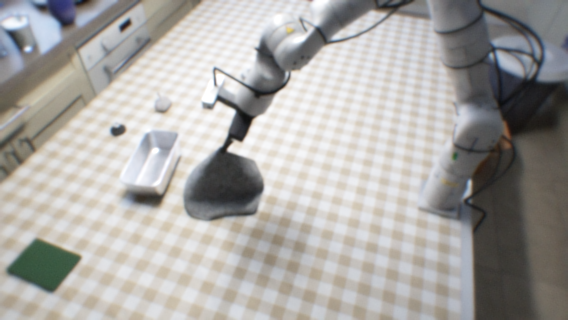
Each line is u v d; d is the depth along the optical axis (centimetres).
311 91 144.9
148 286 90.3
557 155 222.3
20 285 90.1
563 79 193.7
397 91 145.6
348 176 115.3
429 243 99.5
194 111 135.6
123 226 101.8
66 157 119.1
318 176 115.1
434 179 101.0
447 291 90.5
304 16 187.6
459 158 90.9
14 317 84.9
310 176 115.1
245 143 124.6
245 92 75.4
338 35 175.0
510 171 213.0
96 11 143.9
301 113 135.7
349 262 95.4
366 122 132.8
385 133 129.0
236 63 157.6
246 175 103.2
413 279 92.5
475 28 70.4
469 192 112.0
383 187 112.5
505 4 323.0
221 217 104.3
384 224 103.5
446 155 94.1
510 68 199.6
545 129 238.1
